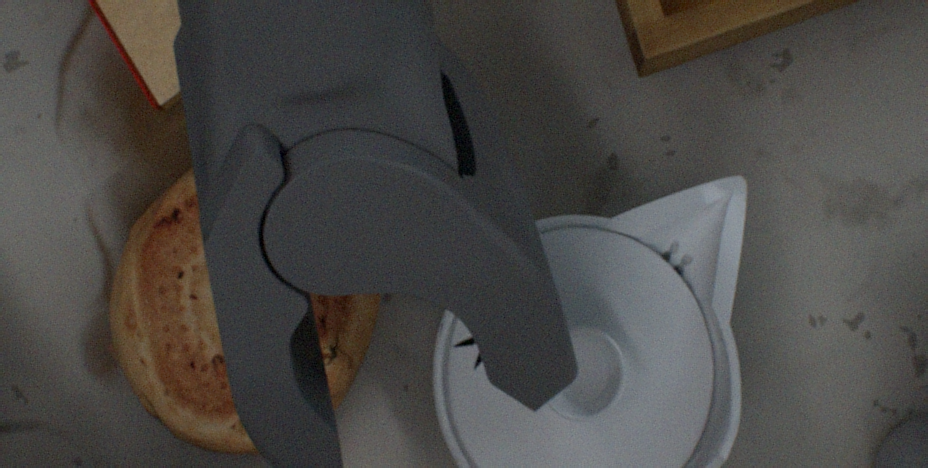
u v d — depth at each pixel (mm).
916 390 723
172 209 706
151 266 703
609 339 645
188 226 706
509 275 560
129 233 713
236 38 515
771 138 729
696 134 730
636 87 732
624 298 667
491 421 669
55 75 741
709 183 685
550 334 583
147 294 703
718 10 680
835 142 728
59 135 740
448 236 547
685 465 671
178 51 587
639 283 669
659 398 666
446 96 592
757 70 731
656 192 730
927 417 711
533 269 563
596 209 731
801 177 728
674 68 732
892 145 727
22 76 742
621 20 726
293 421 580
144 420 734
